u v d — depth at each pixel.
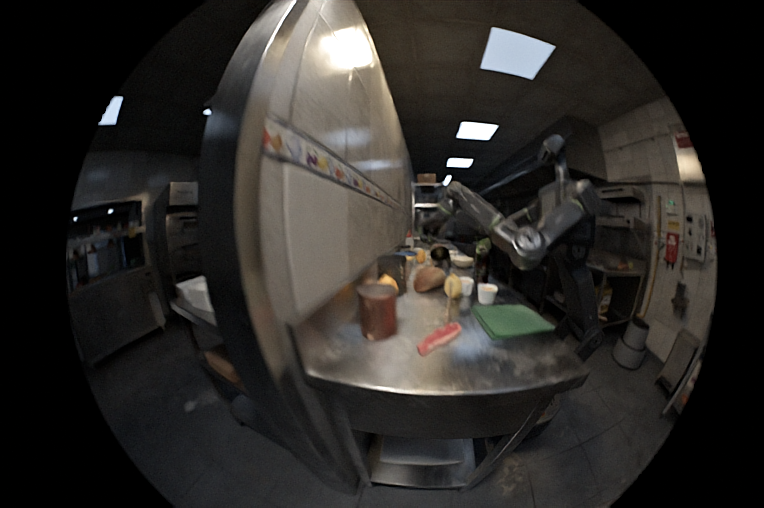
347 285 0.471
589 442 0.348
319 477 0.379
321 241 0.390
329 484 0.397
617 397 0.487
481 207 0.496
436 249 0.905
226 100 0.144
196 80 0.495
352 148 0.515
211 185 0.175
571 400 0.727
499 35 0.537
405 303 0.583
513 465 0.477
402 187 1.762
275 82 0.170
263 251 0.229
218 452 0.411
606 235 1.479
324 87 0.302
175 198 1.160
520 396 0.219
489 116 1.905
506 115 1.767
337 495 0.416
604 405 0.514
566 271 0.586
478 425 0.270
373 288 0.441
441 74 1.232
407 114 2.121
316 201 0.359
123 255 1.303
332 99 0.349
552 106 1.209
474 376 0.265
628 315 1.017
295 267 0.305
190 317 0.423
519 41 0.517
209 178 0.174
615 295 1.298
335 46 0.278
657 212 0.538
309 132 0.297
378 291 0.444
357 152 0.559
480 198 0.523
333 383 0.270
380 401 0.262
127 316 0.661
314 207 0.354
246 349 0.225
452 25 0.566
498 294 0.616
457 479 0.409
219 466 0.326
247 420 0.616
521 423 0.255
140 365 0.579
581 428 0.478
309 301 0.348
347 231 0.529
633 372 0.556
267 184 0.222
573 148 1.326
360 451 0.379
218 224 0.184
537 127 1.810
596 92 0.562
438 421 0.280
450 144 3.103
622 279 1.189
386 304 0.372
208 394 0.798
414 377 0.278
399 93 1.627
